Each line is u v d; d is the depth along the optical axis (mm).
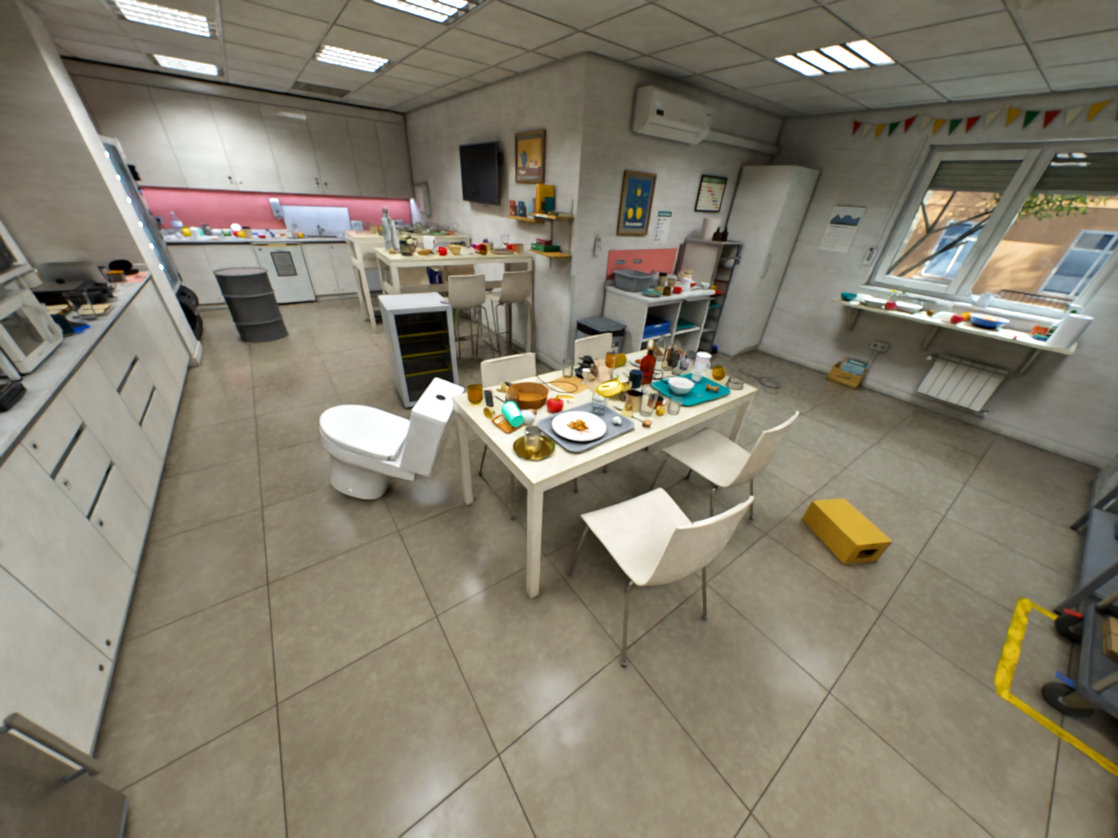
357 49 2950
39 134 2595
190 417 2898
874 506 2504
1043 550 2257
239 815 1127
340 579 1809
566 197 3226
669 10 2015
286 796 1168
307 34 2712
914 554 2168
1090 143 2773
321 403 3197
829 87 3068
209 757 1234
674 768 1283
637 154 3267
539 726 1361
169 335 3212
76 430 1595
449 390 2069
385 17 2335
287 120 4883
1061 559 2205
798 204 4052
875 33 2086
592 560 1994
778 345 4863
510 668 1519
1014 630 1798
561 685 1478
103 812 1007
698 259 3965
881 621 1796
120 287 2725
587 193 3155
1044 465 3067
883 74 2681
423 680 1464
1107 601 1680
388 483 2332
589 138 2945
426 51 2884
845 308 4175
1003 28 1936
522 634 1639
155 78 4153
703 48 2455
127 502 1787
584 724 1374
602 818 1169
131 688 1382
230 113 4576
